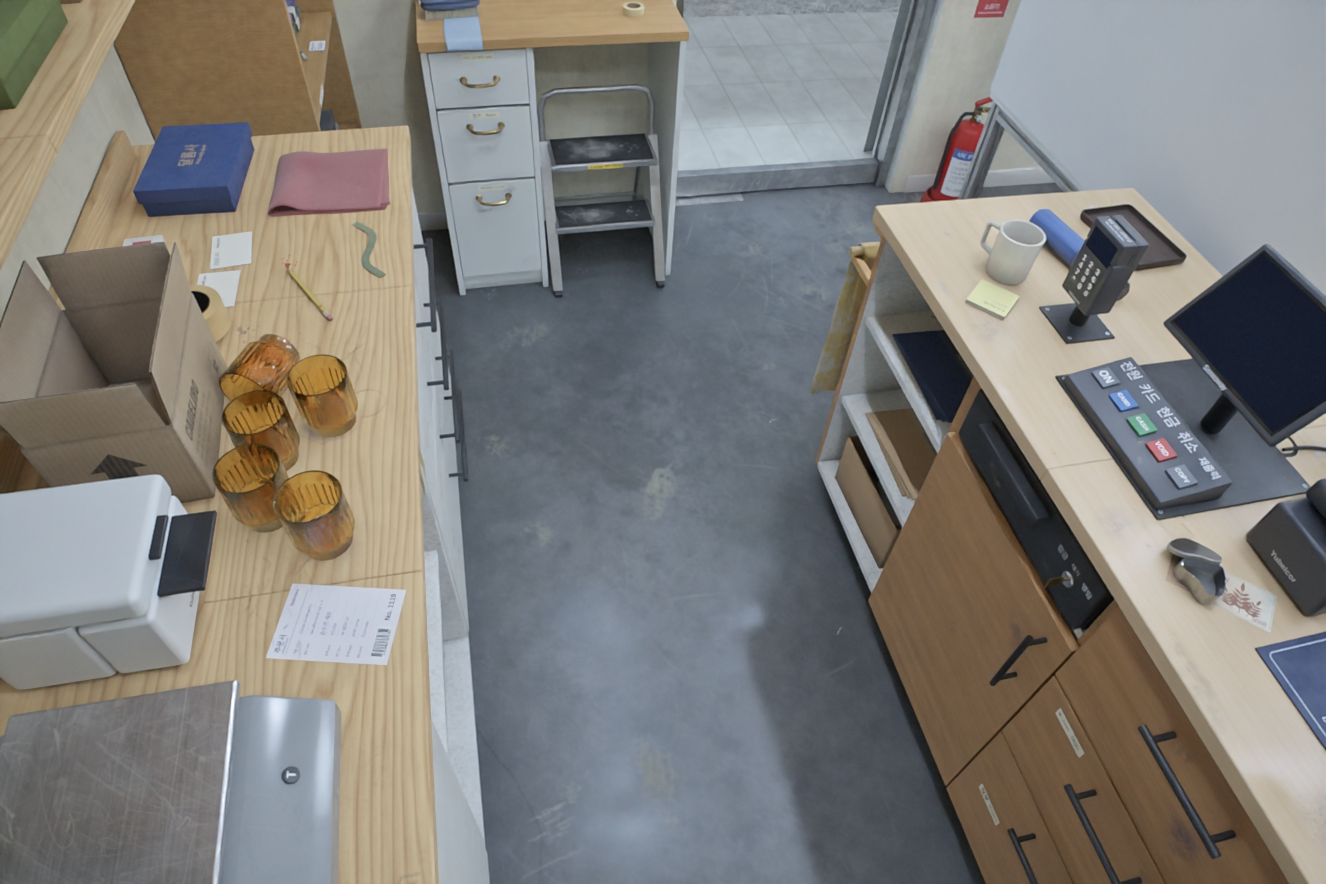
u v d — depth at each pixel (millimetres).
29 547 890
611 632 2010
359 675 986
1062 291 1526
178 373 1076
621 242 3035
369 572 1079
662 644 1997
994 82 2326
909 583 1776
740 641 2014
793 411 2527
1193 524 1184
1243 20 1539
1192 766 1036
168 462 1068
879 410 2050
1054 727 1321
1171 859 1091
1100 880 1248
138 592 871
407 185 1661
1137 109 1830
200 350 1183
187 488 1112
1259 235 1575
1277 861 907
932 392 1712
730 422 2483
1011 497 1362
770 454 2410
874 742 1867
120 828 762
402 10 2439
